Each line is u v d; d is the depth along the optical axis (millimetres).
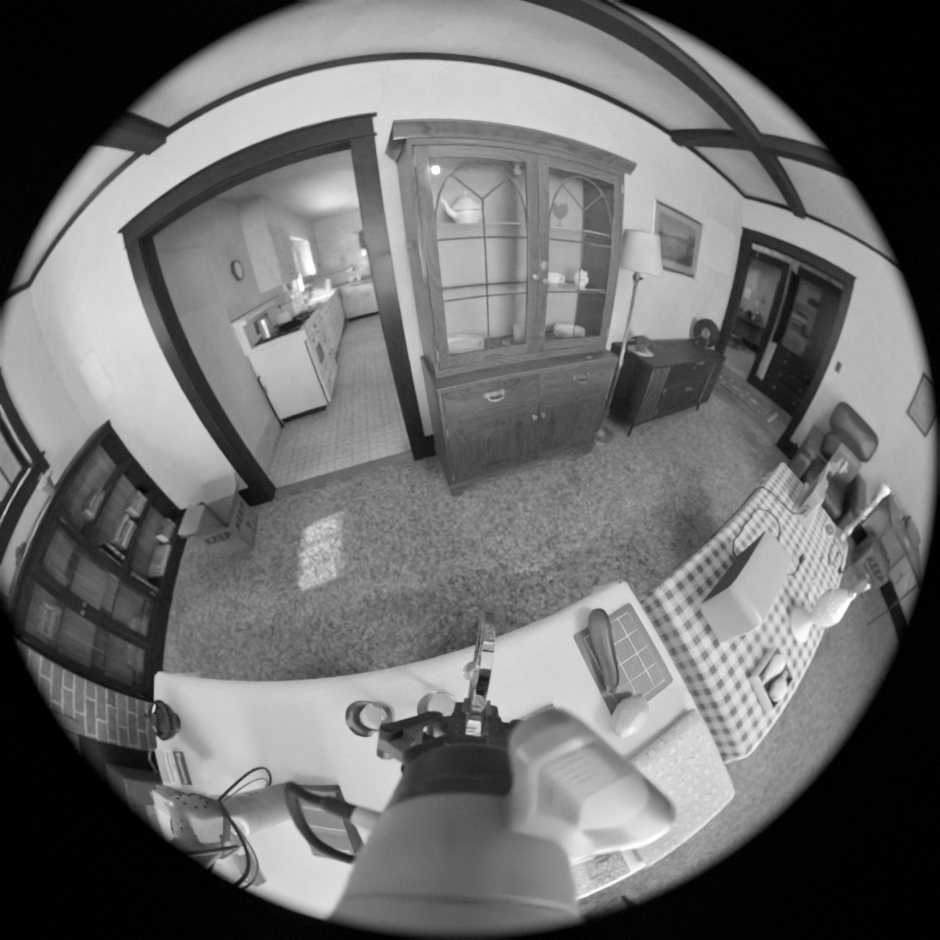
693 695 358
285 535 1596
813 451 864
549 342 1301
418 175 642
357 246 4726
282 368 2221
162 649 816
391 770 301
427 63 356
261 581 1338
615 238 961
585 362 1319
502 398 1297
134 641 617
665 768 198
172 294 934
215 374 1505
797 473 1028
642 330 1836
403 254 1103
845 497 661
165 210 416
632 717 292
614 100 501
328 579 1362
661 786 168
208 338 1407
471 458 1562
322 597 1283
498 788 51
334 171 1760
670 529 1377
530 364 1309
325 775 271
